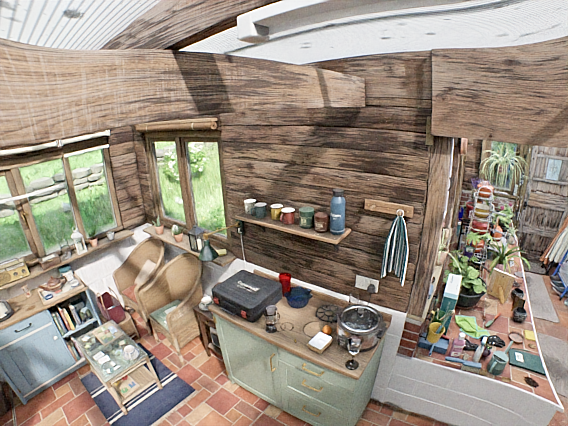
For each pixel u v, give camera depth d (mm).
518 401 1359
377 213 1592
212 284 2751
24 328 1775
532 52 892
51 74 355
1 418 1798
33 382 1892
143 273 2928
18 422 1761
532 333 1687
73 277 2282
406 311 1658
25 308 1864
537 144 982
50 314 2056
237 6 406
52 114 370
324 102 1079
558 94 885
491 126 1085
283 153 1826
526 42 880
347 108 1503
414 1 305
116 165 2740
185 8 467
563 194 3250
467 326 1891
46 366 1956
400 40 1030
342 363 1439
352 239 1732
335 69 1465
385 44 1114
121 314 2515
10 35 530
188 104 600
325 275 1932
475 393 1513
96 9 476
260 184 2013
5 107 319
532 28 741
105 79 433
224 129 2051
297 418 1926
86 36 594
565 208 3261
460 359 1553
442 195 1354
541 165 3340
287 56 1331
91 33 584
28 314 1802
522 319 1800
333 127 1585
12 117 327
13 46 315
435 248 1451
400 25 824
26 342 1817
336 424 1633
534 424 1342
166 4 492
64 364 2079
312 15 391
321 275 1951
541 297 2884
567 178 3171
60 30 532
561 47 844
